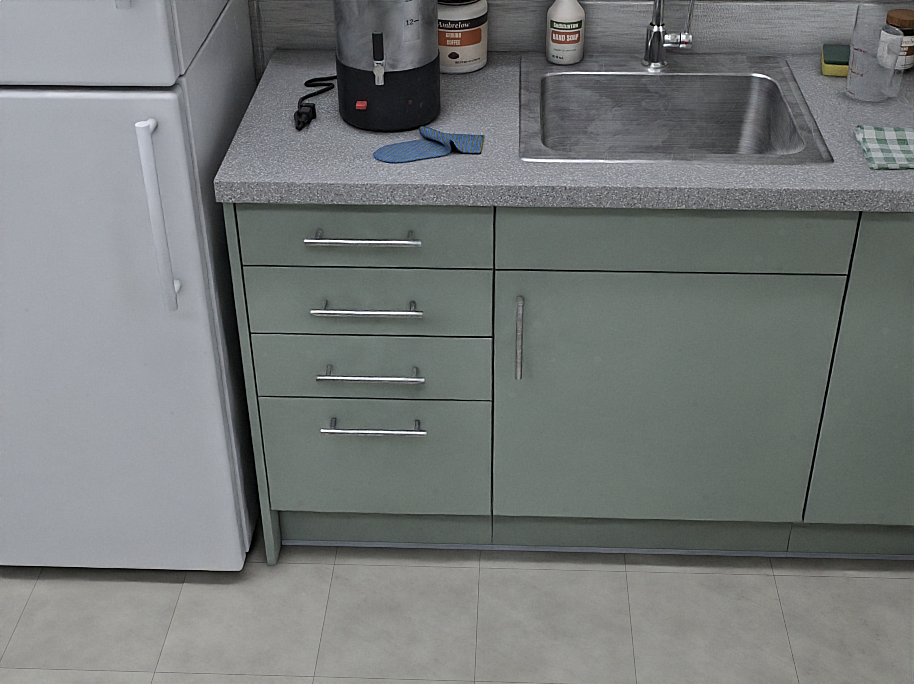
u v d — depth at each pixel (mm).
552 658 2411
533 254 2192
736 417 2368
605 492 2483
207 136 2192
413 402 2380
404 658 2413
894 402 2334
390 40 2156
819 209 2076
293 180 2095
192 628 2482
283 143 2219
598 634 2461
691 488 2468
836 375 2306
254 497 2656
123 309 2210
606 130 2543
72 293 2196
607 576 2596
